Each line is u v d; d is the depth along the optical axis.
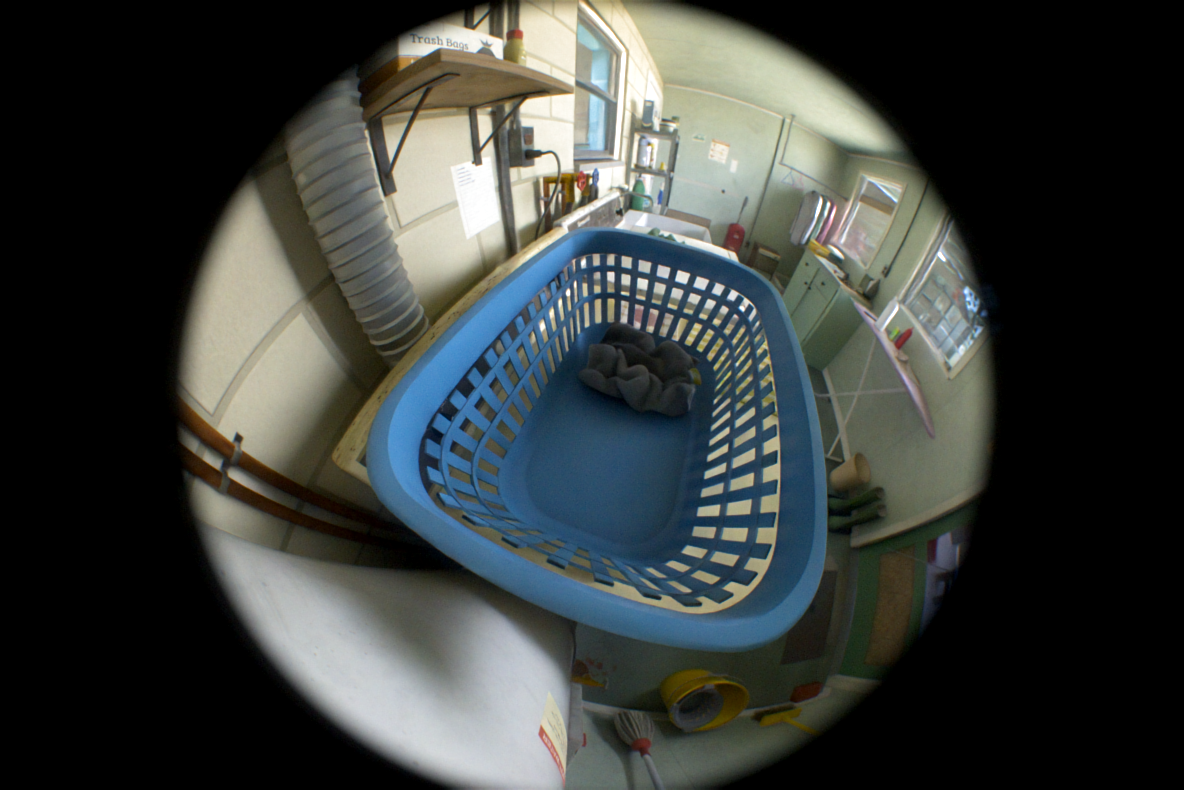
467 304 0.350
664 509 0.340
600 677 0.702
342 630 0.067
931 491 0.433
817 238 1.691
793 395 0.207
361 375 0.319
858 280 1.298
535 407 0.396
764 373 0.273
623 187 1.131
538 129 0.436
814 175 1.347
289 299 0.157
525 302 0.313
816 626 0.682
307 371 0.217
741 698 0.439
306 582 0.079
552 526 0.322
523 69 0.128
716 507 0.344
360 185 0.132
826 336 1.587
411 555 0.524
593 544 0.309
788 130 1.002
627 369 0.406
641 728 0.376
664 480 0.366
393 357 0.307
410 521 0.119
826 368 1.791
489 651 0.174
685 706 0.492
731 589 0.268
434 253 0.382
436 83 0.095
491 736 0.062
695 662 0.717
